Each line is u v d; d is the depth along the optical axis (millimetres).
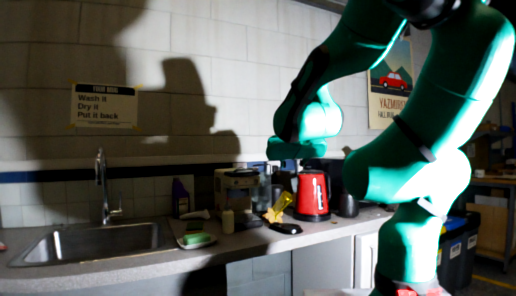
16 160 1014
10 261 653
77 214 1120
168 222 1161
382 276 465
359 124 1912
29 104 1038
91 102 1157
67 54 1107
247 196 1183
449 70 314
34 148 1050
